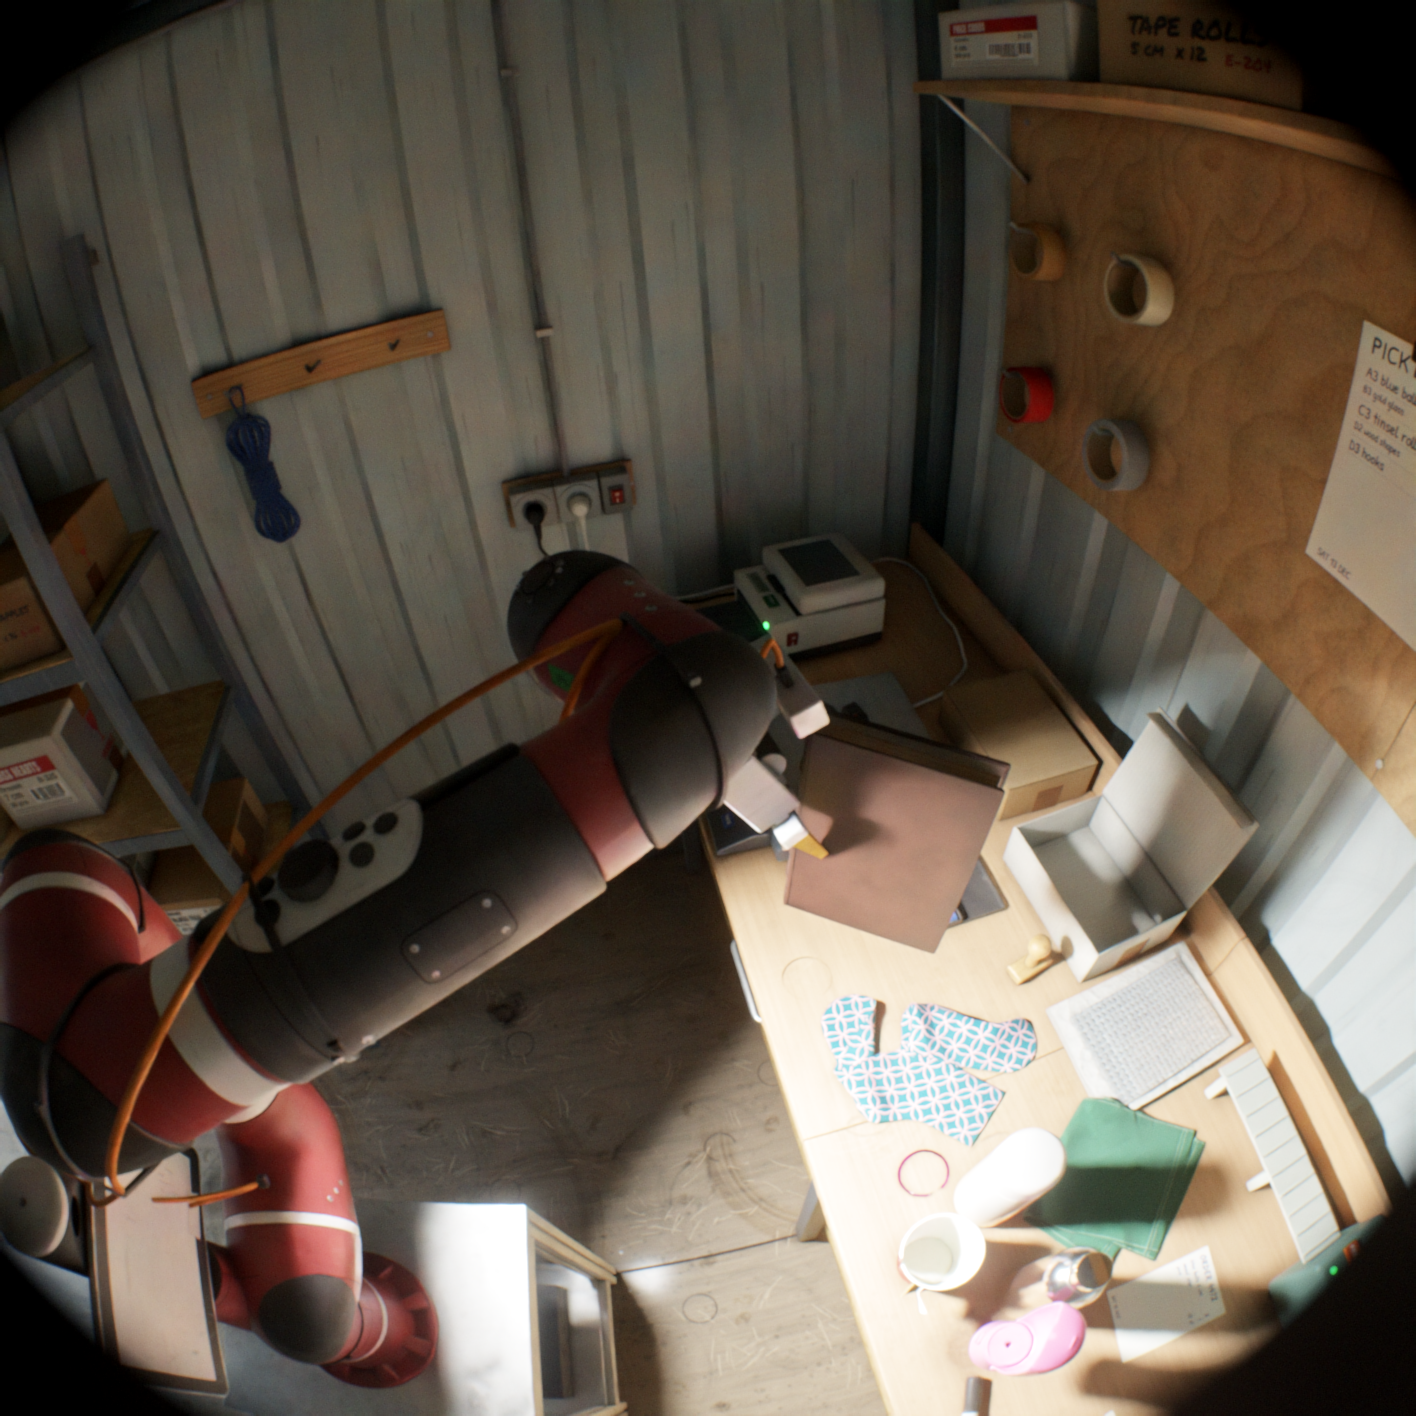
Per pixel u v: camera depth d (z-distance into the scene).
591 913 2.111
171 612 1.454
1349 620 0.645
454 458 1.435
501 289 1.248
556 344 1.324
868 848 0.650
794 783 1.170
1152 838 0.960
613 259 1.257
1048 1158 0.585
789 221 1.251
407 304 1.222
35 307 0.972
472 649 1.720
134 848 1.208
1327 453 0.622
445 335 1.251
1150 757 0.976
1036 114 0.890
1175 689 1.026
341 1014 0.290
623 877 2.200
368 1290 0.645
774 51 1.025
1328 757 0.717
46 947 0.298
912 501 1.709
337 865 0.307
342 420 1.328
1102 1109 0.747
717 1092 1.681
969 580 1.487
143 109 0.820
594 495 1.477
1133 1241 0.616
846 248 1.301
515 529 1.547
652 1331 1.224
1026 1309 0.536
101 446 1.185
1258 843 0.862
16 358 1.004
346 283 1.153
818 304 1.384
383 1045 1.803
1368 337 0.506
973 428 1.449
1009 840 1.060
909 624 1.538
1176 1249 0.593
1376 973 0.635
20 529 0.796
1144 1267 0.589
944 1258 0.656
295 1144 0.567
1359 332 0.517
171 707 1.477
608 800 0.336
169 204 0.960
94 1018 0.265
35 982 0.278
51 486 1.192
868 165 1.195
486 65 0.969
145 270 1.010
